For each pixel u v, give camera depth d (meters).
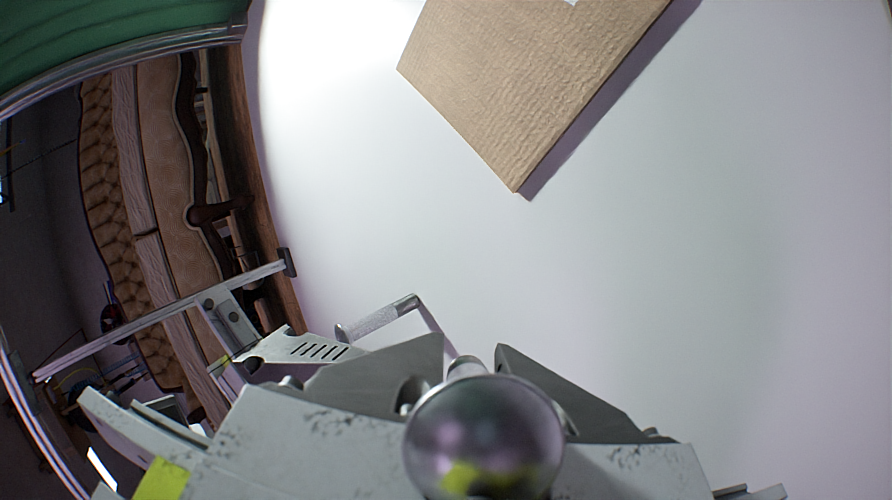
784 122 0.096
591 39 0.143
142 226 0.762
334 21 0.285
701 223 0.144
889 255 0.067
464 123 0.222
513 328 0.265
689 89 0.124
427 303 0.336
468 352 0.317
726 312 0.146
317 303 0.591
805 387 0.116
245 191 1.142
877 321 0.077
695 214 0.145
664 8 0.110
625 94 0.147
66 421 0.989
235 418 0.052
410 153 0.277
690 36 0.111
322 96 0.347
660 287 0.171
